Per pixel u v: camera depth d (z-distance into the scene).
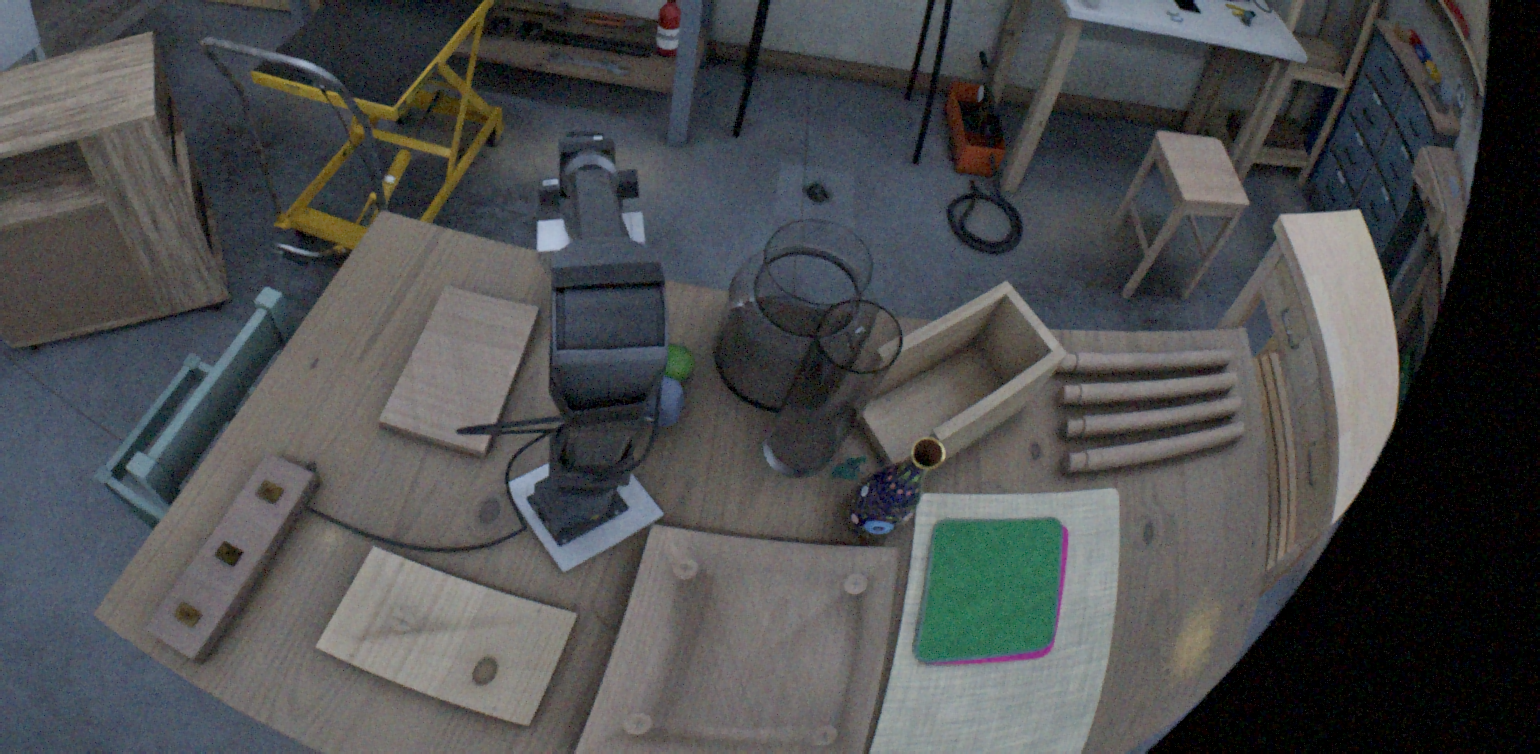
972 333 0.782
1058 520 0.534
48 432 1.505
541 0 3.174
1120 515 0.499
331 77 1.547
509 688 0.502
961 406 0.727
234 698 0.475
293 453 0.783
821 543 0.624
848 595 0.538
